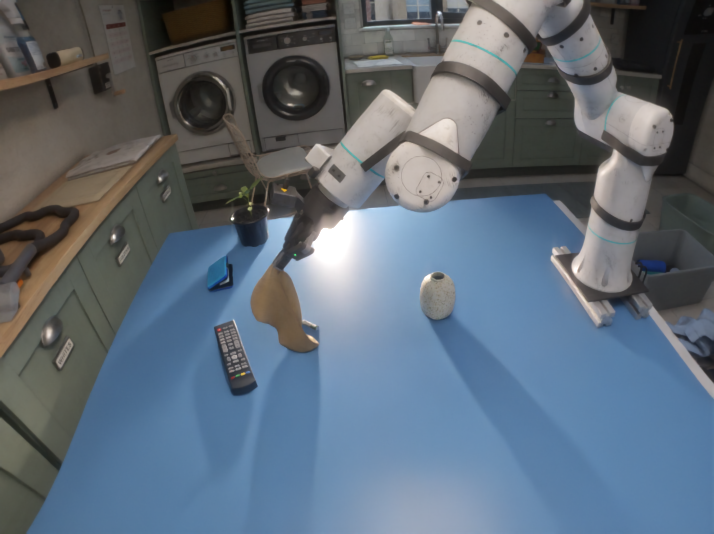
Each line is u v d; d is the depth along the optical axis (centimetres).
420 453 65.5
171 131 275.4
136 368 85.3
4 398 66.8
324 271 110.1
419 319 92.3
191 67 250.6
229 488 61.7
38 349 80.4
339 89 268.3
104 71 177.1
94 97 179.7
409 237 120.3
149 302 105.1
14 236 104.0
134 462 65.2
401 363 82.4
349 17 290.7
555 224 120.3
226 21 245.5
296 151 258.7
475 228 121.6
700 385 66.1
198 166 287.9
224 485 62.2
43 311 83.5
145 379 82.5
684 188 290.8
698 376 68.2
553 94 271.8
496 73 50.1
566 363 77.3
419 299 97.9
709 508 48.6
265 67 256.1
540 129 290.5
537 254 108.4
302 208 72.6
